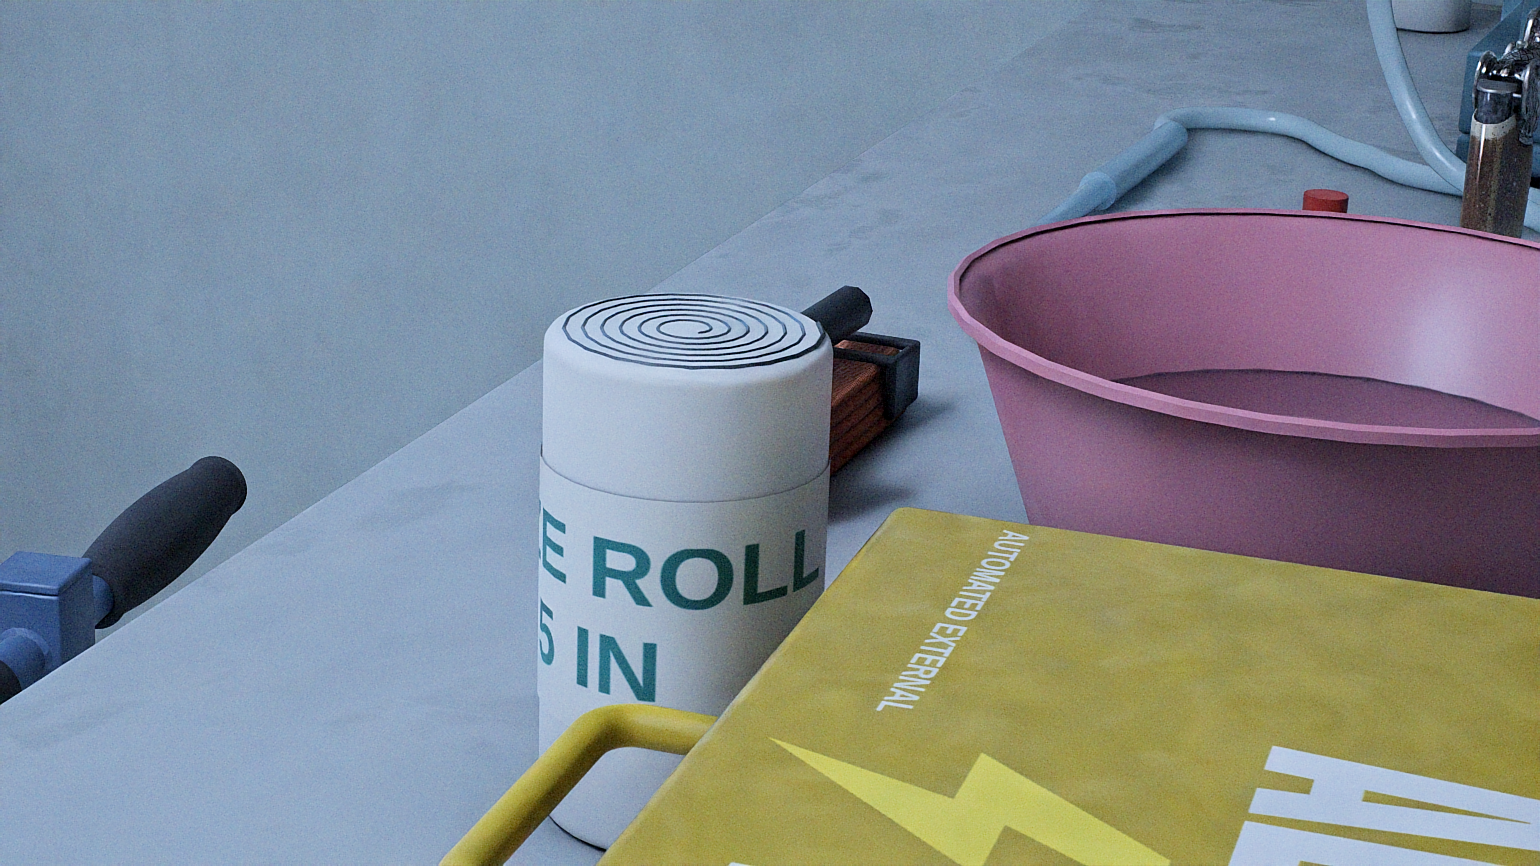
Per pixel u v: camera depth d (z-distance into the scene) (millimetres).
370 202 2014
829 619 508
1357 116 1371
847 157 1877
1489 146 1047
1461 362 822
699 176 1918
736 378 564
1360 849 429
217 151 2045
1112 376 822
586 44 1918
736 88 1890
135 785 625
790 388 572
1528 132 1060
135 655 694
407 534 780
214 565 2156
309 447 2094
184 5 2019
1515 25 1288
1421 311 829
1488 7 1691
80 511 2185
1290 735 467
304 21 1989
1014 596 522
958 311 728
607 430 570
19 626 1006
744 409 567
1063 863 420
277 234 2049
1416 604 526
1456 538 672
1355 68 1489
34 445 2182
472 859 437
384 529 783
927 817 433
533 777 464
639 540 574
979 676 486
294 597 733
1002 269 785
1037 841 427
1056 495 721
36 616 1003
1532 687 491
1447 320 825
